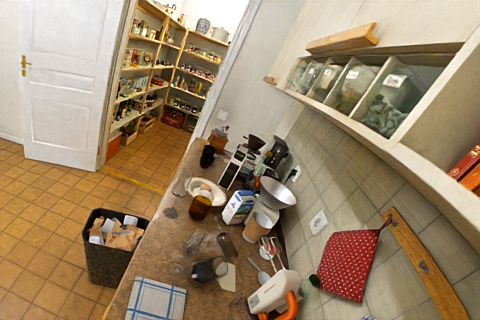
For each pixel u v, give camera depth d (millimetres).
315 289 665
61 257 1512
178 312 591
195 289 677
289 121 1415
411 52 176
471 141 140
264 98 1506
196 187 1042
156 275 661
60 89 1558
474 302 210
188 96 3782
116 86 1759
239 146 1062
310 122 1074
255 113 1611
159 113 3833
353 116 301
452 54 120
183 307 607
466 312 213
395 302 370
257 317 679
